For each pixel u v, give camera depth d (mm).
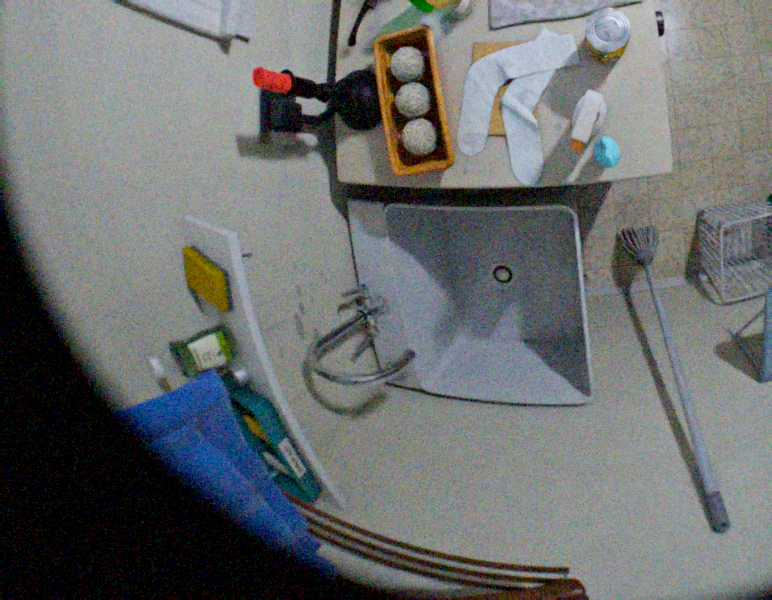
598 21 633
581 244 1512
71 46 147
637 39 727
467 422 536
